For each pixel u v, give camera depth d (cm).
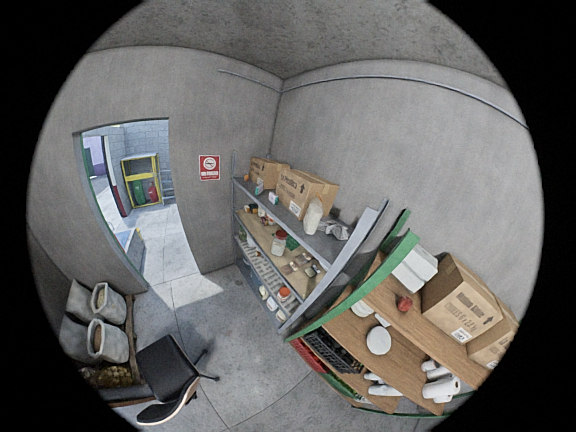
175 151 77.2
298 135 99.7
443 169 32.8
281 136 116.3
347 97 59.2
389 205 59.5
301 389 63.3
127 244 108.3
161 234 199.1
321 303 117.1
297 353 95.3
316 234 63.8
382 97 43.9
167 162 281.3
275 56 55.6
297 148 104.1
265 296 141.6
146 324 71.6
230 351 89.5
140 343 49.5
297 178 69.8
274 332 120.8
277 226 131.6
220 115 84.5
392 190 56.6
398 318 28.6
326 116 75.3
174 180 88.2
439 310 22.1
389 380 22.8
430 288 33.0
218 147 100.0
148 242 170.6
